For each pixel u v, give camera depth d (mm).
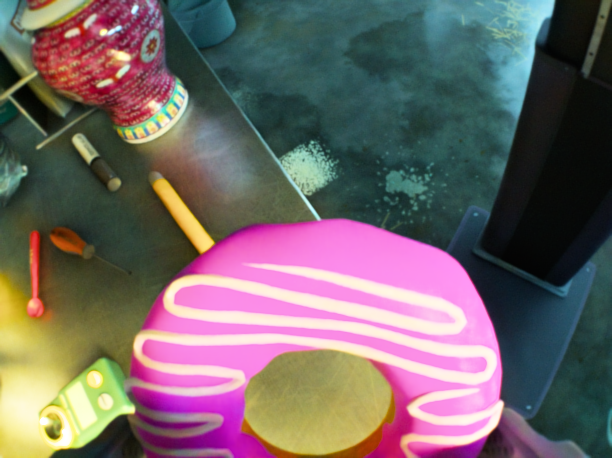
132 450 102
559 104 521
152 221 473
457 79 1619
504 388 881
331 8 1974
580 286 941
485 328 102
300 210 440
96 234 483
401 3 1901
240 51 1948
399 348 95
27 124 630
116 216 488
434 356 95
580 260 788
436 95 1601
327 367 364
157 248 455
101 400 351
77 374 404
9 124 649
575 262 805
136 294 434
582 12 385
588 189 613
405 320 92
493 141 1459
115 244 470
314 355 371
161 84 494
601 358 1048
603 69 427
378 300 93
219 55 1969
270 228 104
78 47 362
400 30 1809
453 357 96
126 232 474
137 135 518
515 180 727
